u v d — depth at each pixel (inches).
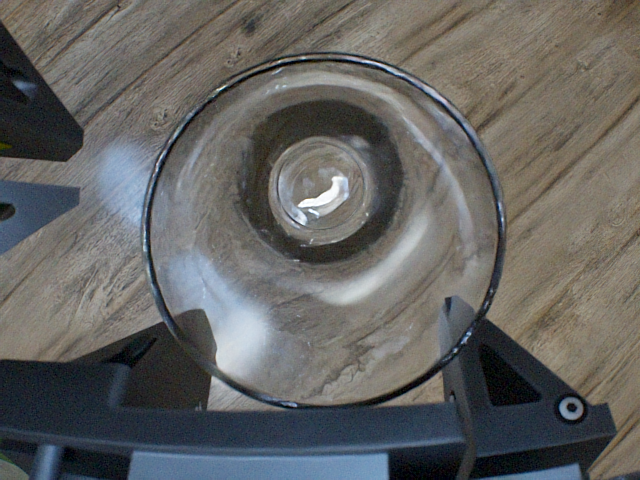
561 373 19.06
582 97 18.99
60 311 17.66
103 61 17.64
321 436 2.76
